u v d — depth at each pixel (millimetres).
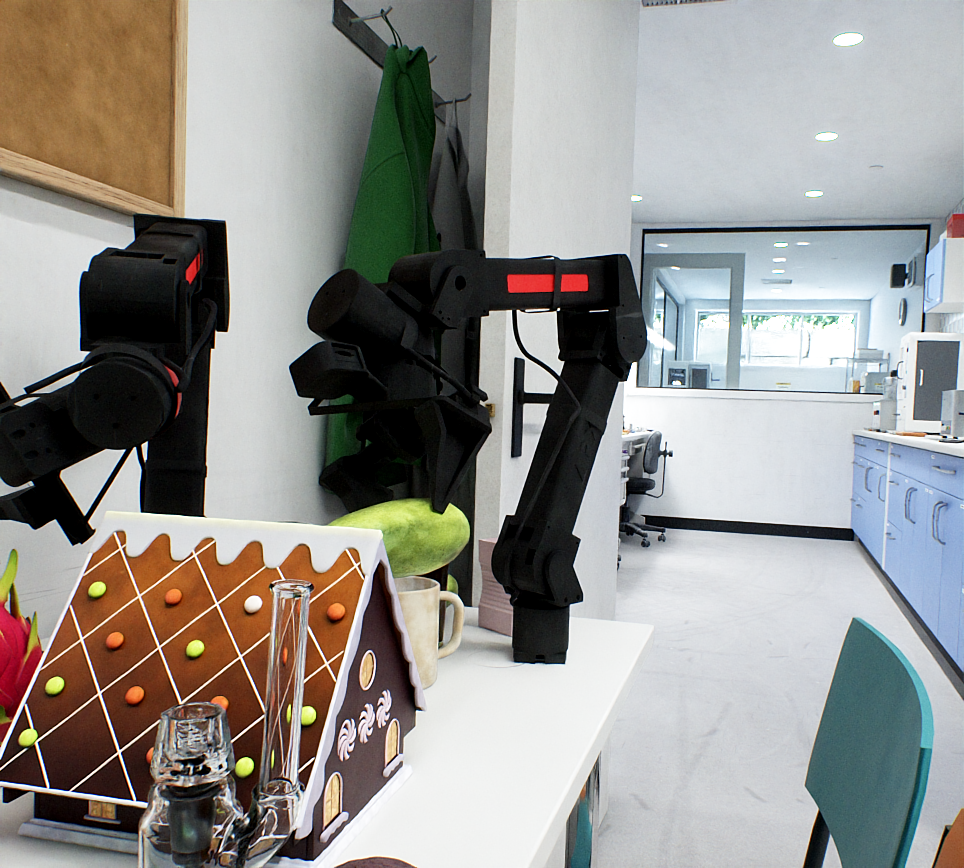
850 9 3536
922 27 3675
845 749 863
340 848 522
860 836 742
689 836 2119
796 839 2124
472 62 2244
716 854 2037
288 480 1472
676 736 2770
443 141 2081
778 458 7474
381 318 734
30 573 958
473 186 2256
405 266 798
